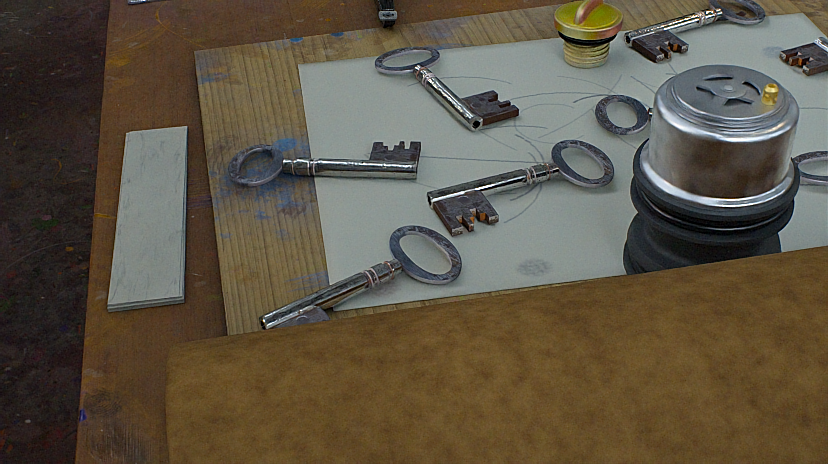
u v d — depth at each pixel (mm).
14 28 2893
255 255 674
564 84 828
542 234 681
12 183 2309
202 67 869
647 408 350
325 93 829
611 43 878
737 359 360
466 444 342
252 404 346
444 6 970
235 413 344
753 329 367
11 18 2942
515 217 696
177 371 359
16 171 2345
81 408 592
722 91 577
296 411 345
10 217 2211
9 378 1841
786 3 927
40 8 2986
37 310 1979
